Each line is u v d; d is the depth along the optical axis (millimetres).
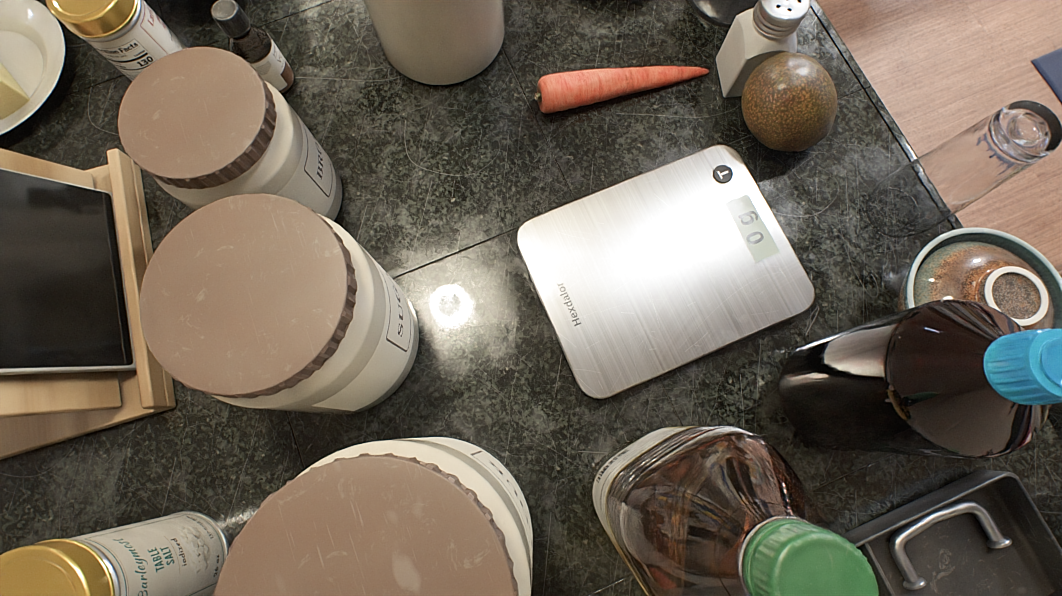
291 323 300
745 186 480
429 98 525
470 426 454
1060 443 444
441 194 502
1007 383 262
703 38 536
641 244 469
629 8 545
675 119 516
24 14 536
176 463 450
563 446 449
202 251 310
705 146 509
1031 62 1556
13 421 448
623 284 461
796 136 455
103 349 430
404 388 462
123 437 456
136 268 461
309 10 550
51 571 302
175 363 296
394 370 416
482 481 280
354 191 504
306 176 425
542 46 536
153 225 499
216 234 313
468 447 375
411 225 495
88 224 455
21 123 525
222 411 460
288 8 550
